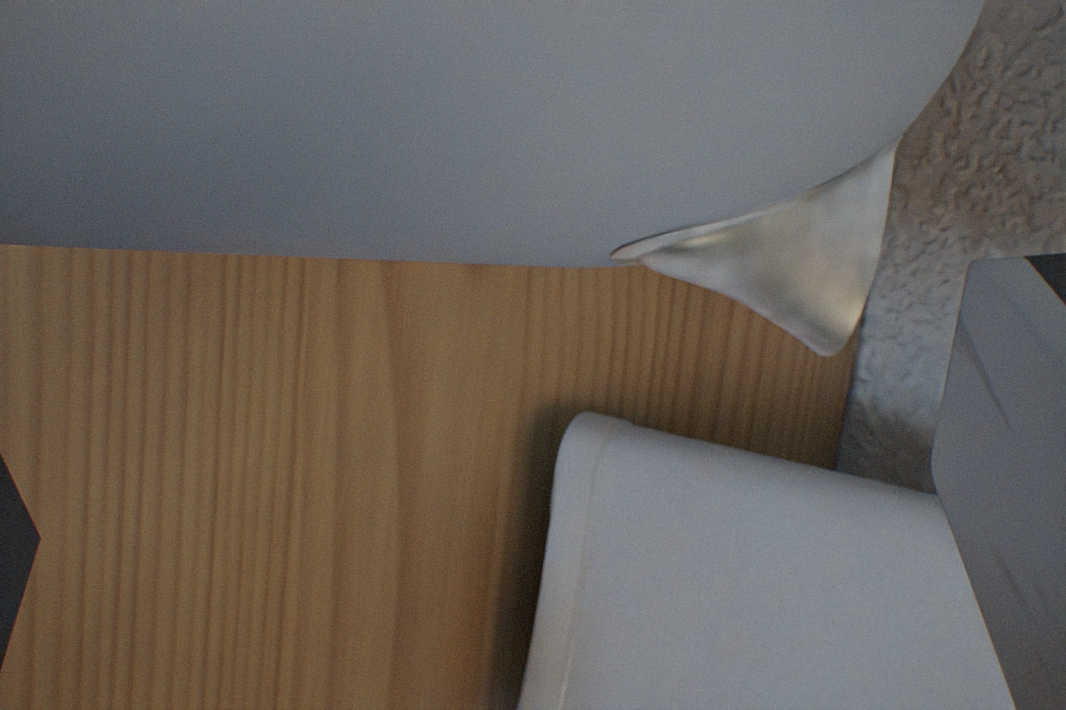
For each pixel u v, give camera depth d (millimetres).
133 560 283
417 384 316
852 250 226
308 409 300
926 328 389
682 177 190
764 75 179
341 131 153
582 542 320
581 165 178
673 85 172
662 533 310
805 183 209
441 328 316
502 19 150
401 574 326
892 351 401
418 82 151
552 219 191
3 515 83
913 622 287
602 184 184
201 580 294
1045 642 71
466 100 157
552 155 173
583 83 164
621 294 347
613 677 322
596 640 324
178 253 273
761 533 298
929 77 209
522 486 342
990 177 369
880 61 192
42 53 127
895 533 286
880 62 192
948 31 203
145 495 281
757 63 177
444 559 333
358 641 323
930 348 388
